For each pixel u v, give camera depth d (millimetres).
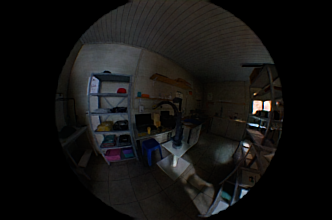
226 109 1996
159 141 1569
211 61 1120
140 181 433
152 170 698
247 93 1111
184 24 326
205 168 683
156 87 1318
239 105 1476
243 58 415
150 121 1126
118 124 709
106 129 551
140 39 621
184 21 268
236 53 445
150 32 496
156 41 743
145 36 571
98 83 550
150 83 1214
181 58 1313
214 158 870
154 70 1209
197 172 638
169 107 1633
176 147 730
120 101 886
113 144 604
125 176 424
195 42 680
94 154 440
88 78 373
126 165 643
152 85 1250
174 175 623
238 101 1506
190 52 1017
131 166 664
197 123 1398
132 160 809
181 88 1833
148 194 253
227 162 618
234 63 751
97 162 344
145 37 597
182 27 393
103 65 515
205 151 1175
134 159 850
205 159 915
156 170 711
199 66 1535
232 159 623
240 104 1417
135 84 1022
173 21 290
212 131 2083
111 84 727
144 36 567
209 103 2703
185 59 1332
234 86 1581
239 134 1132
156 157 1036
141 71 1037
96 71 455
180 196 250
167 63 1382
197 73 2031
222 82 2033
